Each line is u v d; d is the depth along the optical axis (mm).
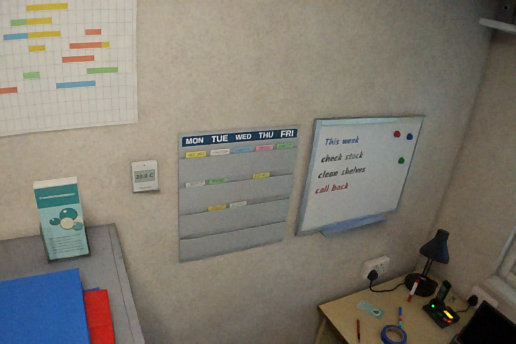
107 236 977
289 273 1494
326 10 1007
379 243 1687
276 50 1004
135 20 805
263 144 1130
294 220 1357
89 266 862
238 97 1024
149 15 817
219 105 1011
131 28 810
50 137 847
